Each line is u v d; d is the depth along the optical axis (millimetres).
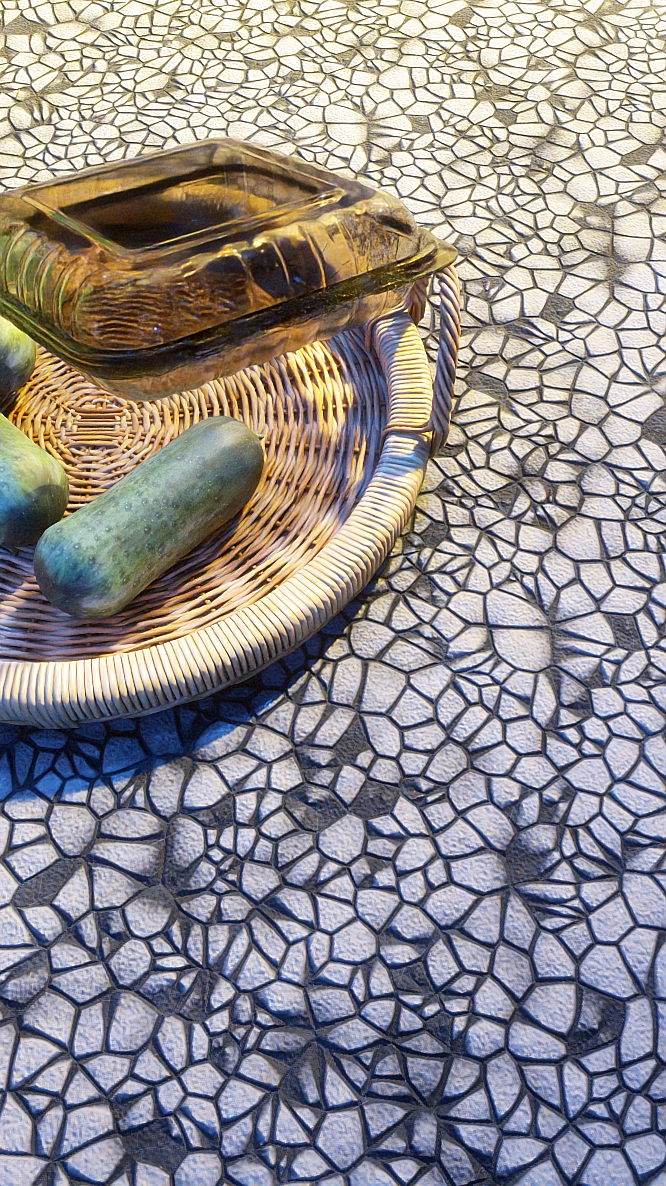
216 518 580
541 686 564
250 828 527
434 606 593
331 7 917
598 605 590
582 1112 455
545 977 485
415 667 573
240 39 895
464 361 691
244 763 546
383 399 664
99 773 545
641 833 520
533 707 558
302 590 554
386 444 606
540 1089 460
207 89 859
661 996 479
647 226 755
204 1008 482
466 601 594
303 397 665
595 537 614
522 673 569
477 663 573
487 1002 480
